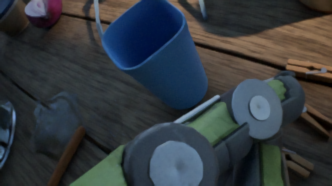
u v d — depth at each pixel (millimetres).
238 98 78
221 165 71
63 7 497
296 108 86
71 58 407
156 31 265
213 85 288
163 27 263
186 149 65
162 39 274
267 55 279
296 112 87
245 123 76
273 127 79
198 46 331
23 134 376
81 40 418
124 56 256
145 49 273
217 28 322
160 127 66
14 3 483
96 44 397
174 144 65
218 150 70
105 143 309
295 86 88
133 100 321
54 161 327
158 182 61
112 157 66
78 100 359
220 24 323
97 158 304
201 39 323
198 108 82
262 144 93
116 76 350
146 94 318
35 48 471
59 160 325
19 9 499
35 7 449
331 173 199
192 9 353
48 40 463
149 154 63
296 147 225
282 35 282
